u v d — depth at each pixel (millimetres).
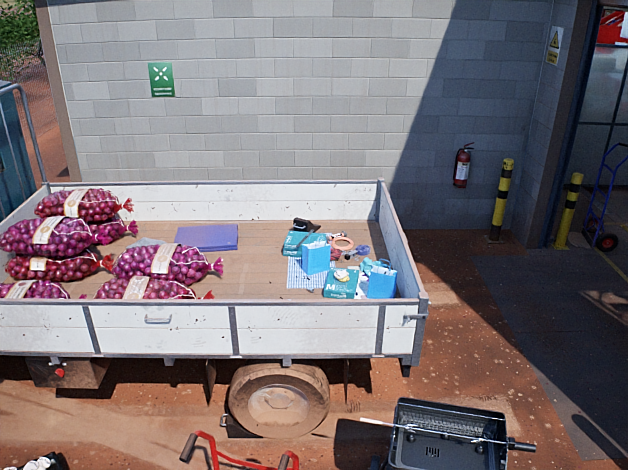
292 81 5180
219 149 5535
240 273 3667
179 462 3142
